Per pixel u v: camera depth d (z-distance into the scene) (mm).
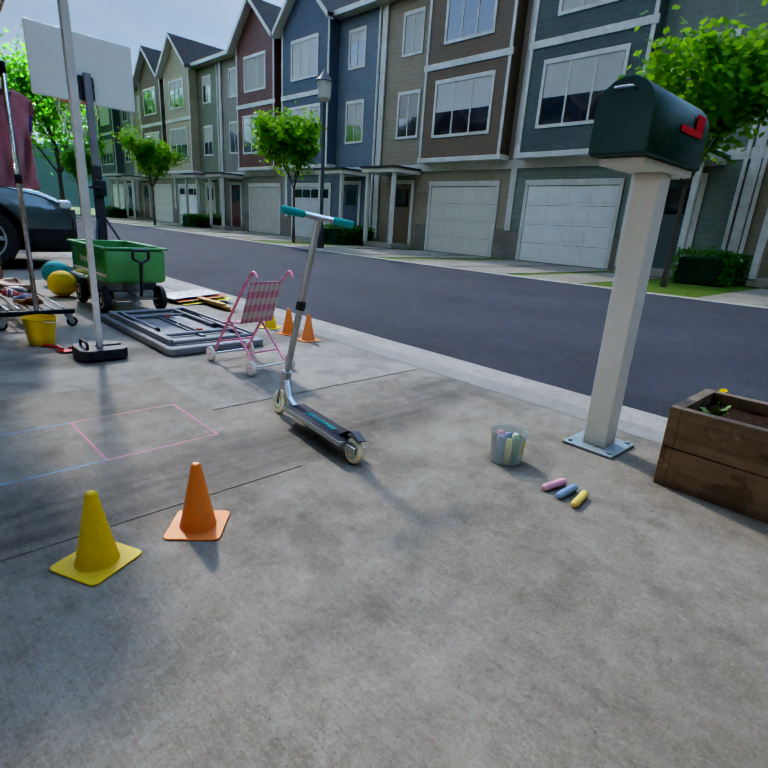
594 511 1594
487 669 996
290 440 1953
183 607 1100
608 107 1596
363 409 2329
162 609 1091
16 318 3644
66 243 6389
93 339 3224
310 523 1429
